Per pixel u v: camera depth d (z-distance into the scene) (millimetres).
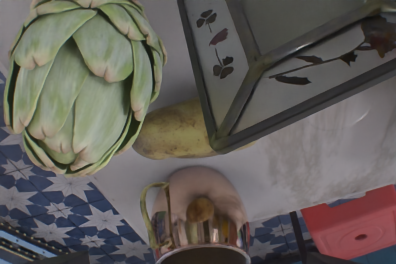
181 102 295
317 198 440
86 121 164
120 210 423
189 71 301
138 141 271
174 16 267
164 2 259
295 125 353
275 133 358
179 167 380
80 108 164
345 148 382
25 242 1765
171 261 375
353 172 412
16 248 1701
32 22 196
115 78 171
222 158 376
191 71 301
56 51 164
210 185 348
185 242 313
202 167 376
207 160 376
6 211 1649
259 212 449
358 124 359
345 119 353
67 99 161
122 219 1752
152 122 272
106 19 188
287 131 357
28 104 160
